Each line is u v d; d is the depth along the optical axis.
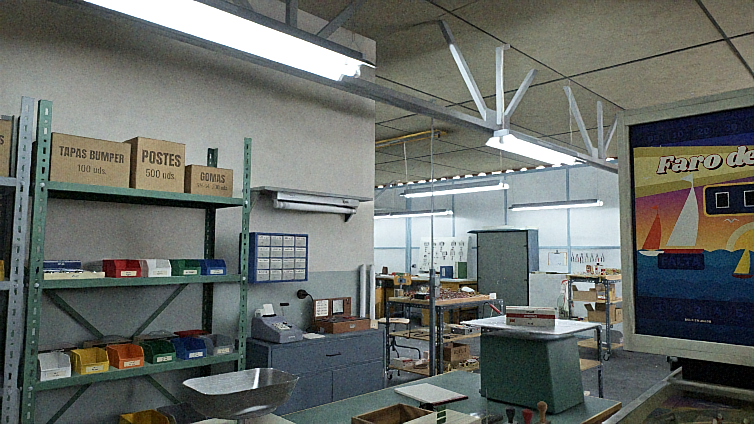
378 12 3.418
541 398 1.535
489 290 9.407
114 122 2.535
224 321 2.898
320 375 2.929
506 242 9.222
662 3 3.267
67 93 2.395
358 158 3.701
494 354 1.656
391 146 7.687
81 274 2.075
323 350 2.953
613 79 4.686
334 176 3.531
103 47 2.517
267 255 2.900
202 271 2.475
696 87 4.891
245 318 2.555
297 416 1.487
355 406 1.589
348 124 3.648
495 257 9.361
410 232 11.325
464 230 10.359
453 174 10.351
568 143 7.375
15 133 2.243
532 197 9.357
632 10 3.364
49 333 2.296
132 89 2.604
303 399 2.837
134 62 2.618
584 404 1.628
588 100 5.334
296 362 2.816
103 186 2.124
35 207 1.948
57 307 2.323
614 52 4.062
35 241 1.943
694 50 4.011
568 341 1.634
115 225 2.515
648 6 3.308
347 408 1.567
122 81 2.572
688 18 3.471
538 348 1.552
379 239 12.026
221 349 2.481
